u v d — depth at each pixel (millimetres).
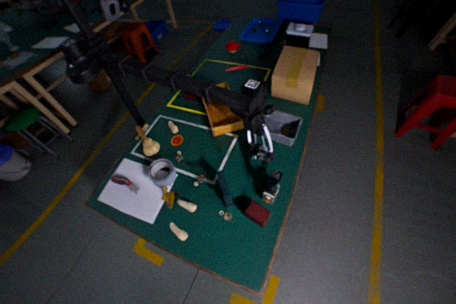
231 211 765
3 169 1772
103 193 858
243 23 1624
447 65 2215
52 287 1333
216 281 1276
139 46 2646
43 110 1878
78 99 2565
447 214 1340
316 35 1411
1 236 1587
